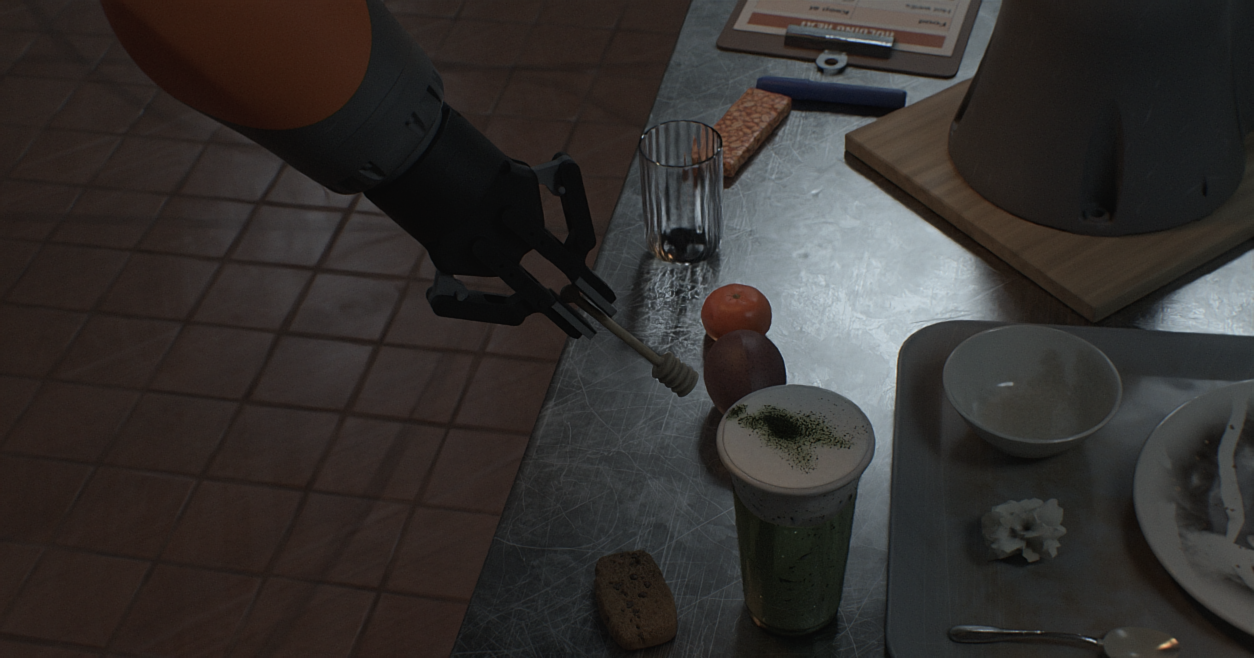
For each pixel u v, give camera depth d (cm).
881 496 121.7
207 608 236.3
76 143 322.5
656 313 137.7
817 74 162.6
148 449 260.2
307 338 277.9
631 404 129.9
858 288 138.9
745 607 114.7
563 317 112.0
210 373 272.4
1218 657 109.6
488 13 351.3
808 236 144.2
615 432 127.7
